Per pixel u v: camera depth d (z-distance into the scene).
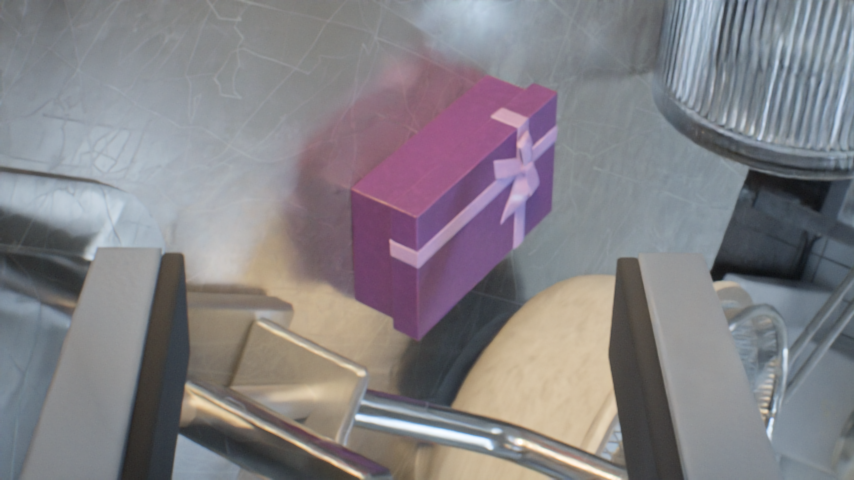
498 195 0.573
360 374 0.483
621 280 0.158
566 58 0.646
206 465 0.502
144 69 0.431
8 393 0.354
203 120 0.461
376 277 0.556
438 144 0.562
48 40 0.396
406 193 0.537
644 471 0.142
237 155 0.481
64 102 0.408
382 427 0.507
